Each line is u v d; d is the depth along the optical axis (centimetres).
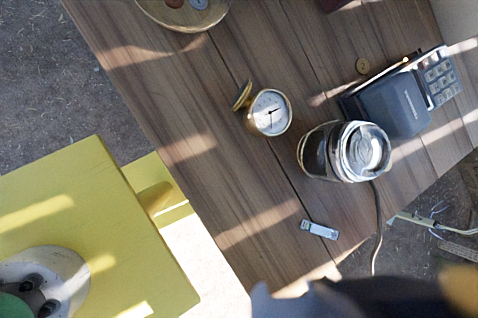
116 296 28.8
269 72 21.6
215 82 20.2
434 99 22.3
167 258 30.5
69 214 27.4
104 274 28.4
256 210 21.4
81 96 96.0
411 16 26.5
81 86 96.0
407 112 18.5
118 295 28.9
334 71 23.6
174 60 19.2
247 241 21.1
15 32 89.7
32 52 91.2
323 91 23.5
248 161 21.1
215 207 20.3
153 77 18.8
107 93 98.8
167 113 19.1
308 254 22.9
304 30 22.6
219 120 20.3
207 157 20.1
